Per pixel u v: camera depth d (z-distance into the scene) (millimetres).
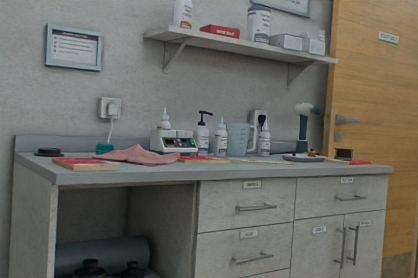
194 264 1399
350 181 1819
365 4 2417
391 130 2642
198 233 1396
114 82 1773
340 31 2312
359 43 2410
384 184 1962
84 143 1687
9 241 1585
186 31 1696
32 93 1595
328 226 1758
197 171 1350
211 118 2062
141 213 1704
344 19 2324
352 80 2397
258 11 1958
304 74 2400
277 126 2311
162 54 1890
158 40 1874
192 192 1403
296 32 2343
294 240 1650
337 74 2322
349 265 1855
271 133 2289
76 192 1687
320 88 2482
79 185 1181
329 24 2489
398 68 2640
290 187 1618
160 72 1890
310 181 1679
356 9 2375
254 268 1542
